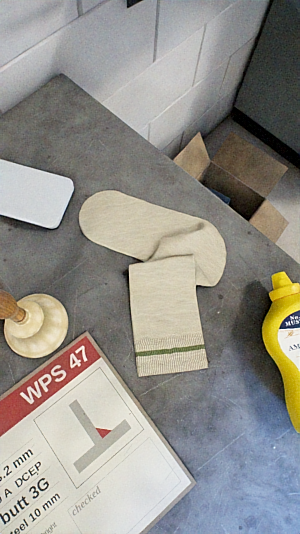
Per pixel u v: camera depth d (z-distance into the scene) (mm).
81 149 517
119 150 521
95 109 545
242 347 431
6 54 486
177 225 480
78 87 559
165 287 446
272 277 434
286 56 1116
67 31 540
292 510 373
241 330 438
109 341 423
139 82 798
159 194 499
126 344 423
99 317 433
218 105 1325
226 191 1285
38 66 543
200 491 374
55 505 359
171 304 441
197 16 794
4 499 358
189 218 485
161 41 753
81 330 426
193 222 483
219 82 1174
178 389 409
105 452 379
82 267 454
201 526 363
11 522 352
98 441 383
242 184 1192
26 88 555
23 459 372
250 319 444
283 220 1182
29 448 376
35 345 396
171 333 429
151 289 445
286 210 1377
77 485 367
